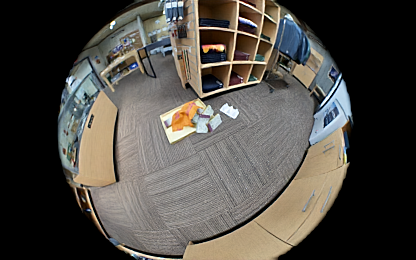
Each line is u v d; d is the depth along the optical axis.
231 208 0.534
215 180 0.662
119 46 0.833
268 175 0.643
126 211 0.420
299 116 0.979
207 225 0.458
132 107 1.098
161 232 0.375
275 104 1.072
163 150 0.787
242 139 0.827
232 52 0.598
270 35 0.456
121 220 0.316
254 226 0.304
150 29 2.167
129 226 0.307
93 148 0.376
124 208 0.434
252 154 0.753
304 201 0.174
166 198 0.577
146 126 0.919
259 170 0.676
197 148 0.797
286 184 0.561
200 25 0.327
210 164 0.727
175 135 0.845
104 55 1.206
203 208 0.545
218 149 0.789
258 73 1.080
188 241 0.347
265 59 0.812
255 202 0.535
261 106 1.038
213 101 1.068
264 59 0.826
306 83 1.515
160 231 0.381
